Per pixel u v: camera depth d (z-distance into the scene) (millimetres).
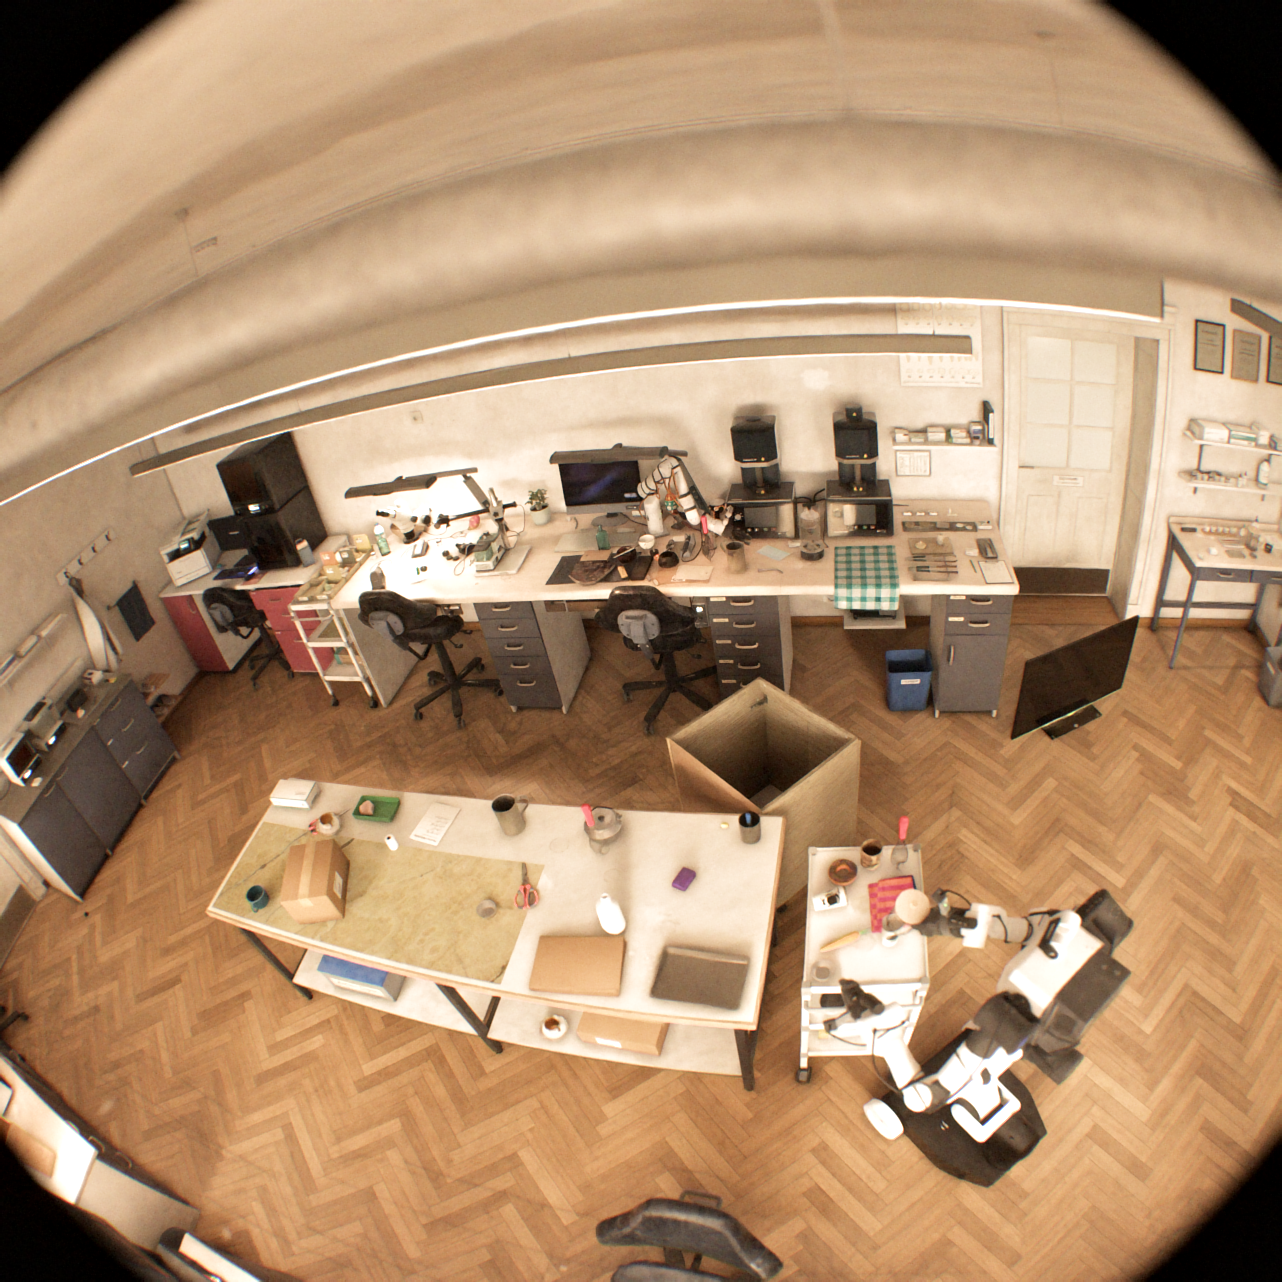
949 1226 1912
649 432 4471
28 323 1479
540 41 860
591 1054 2694
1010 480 4061
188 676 5883
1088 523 4435
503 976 2356
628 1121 2602
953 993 2779
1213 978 2336
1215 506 3688
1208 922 2577
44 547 4189
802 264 1142
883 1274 1817
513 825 2846
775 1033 2833
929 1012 2738
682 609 3916
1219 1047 2050
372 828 3023
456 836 2921
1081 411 3986
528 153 3094
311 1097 2773
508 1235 2194
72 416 700
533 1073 2843
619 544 4422
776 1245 2032
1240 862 2750
